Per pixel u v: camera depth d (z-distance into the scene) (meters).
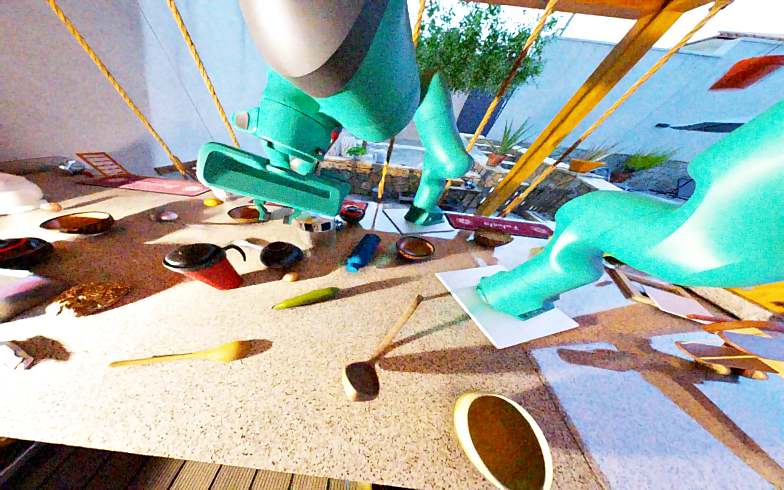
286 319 0.411
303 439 0.263
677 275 0.221
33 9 0.850
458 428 0.253
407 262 0.621
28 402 0.267
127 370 0.309
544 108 5.184
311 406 0.294
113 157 1.197
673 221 0.219
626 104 4.941
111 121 1.156
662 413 0.332
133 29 1.165
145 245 0.565
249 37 2.004
